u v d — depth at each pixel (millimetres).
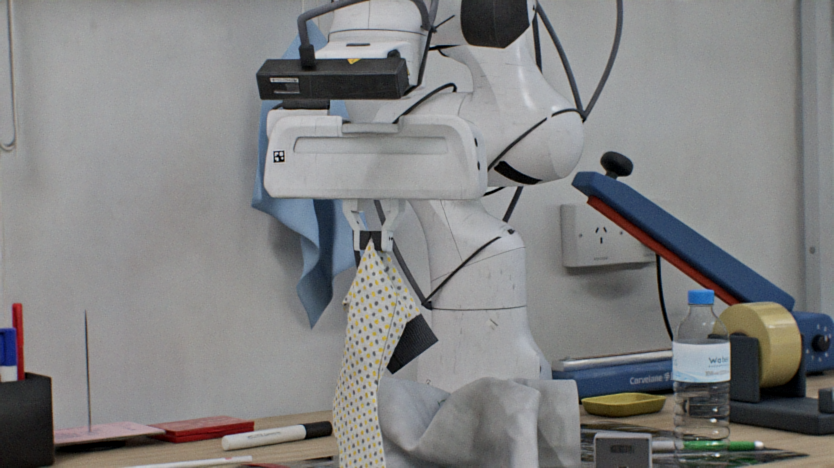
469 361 2202
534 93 2179
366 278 1735
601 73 2691
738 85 2828
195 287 2361
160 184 2332
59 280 2265
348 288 2479
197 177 2358
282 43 2417
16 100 2185
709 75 2797
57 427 2269
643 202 2493
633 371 2461
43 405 2059
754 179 2850
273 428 2298
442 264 2215
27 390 2049
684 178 2778
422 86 1741
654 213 2503
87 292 2285
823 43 2849
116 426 2238
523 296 2231
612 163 2474
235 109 2384
